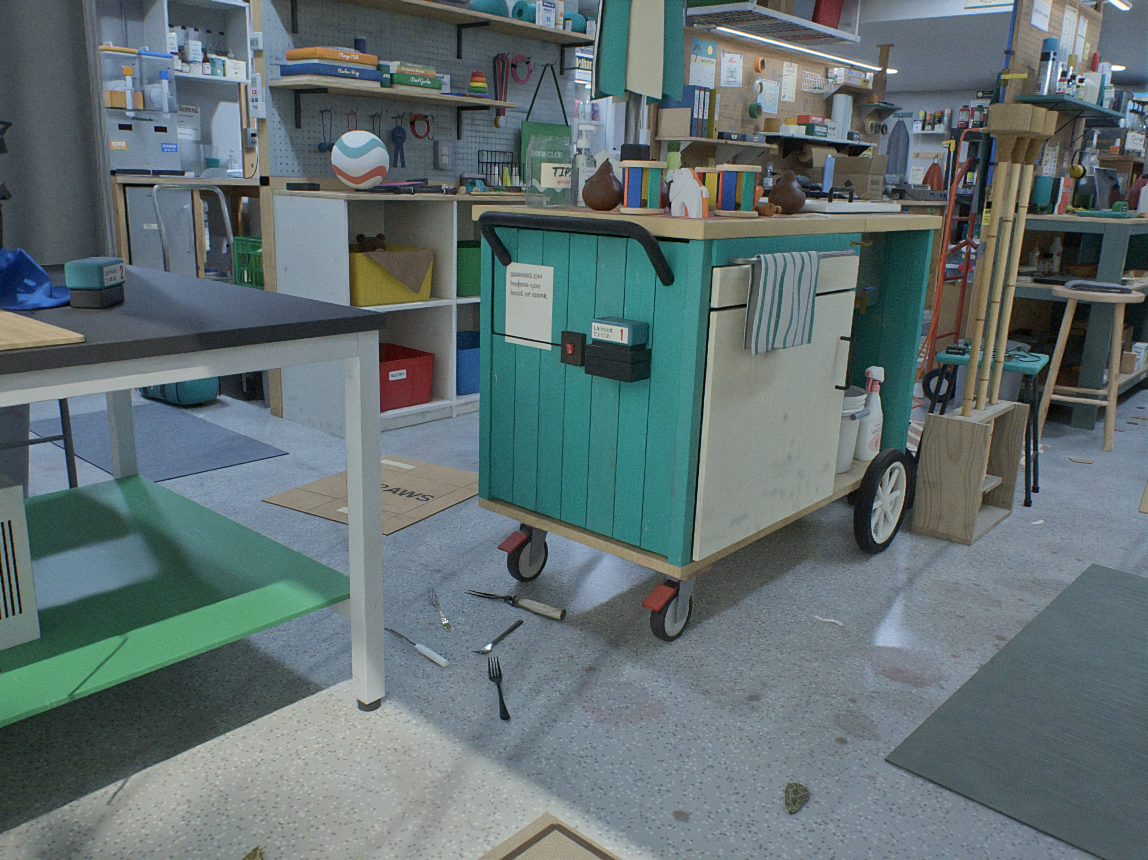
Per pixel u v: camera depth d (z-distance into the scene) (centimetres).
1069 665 203.5
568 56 466.0
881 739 174.6
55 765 158.4
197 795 152.2
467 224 435.6
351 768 160.5
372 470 166.1
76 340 124.2
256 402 405.3
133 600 167.2
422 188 361.0
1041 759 169.3
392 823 147.4
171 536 196.3
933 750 170.8
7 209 206.9
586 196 195.1
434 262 383.1
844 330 225.2
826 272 212.0
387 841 143.4
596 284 194.8
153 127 554.9
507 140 446.0
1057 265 483.1
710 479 190.9
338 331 153.8
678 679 193.0
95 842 140.9
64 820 145.4
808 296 197.5
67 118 212.4
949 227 437.4
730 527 201.3
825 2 649.9
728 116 626.3
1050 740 175.3
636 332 184.3
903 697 189.3
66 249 217.5
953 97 940.3
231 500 286.2
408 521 272.9
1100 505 311.1
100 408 386.3
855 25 664.4
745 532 206.9
